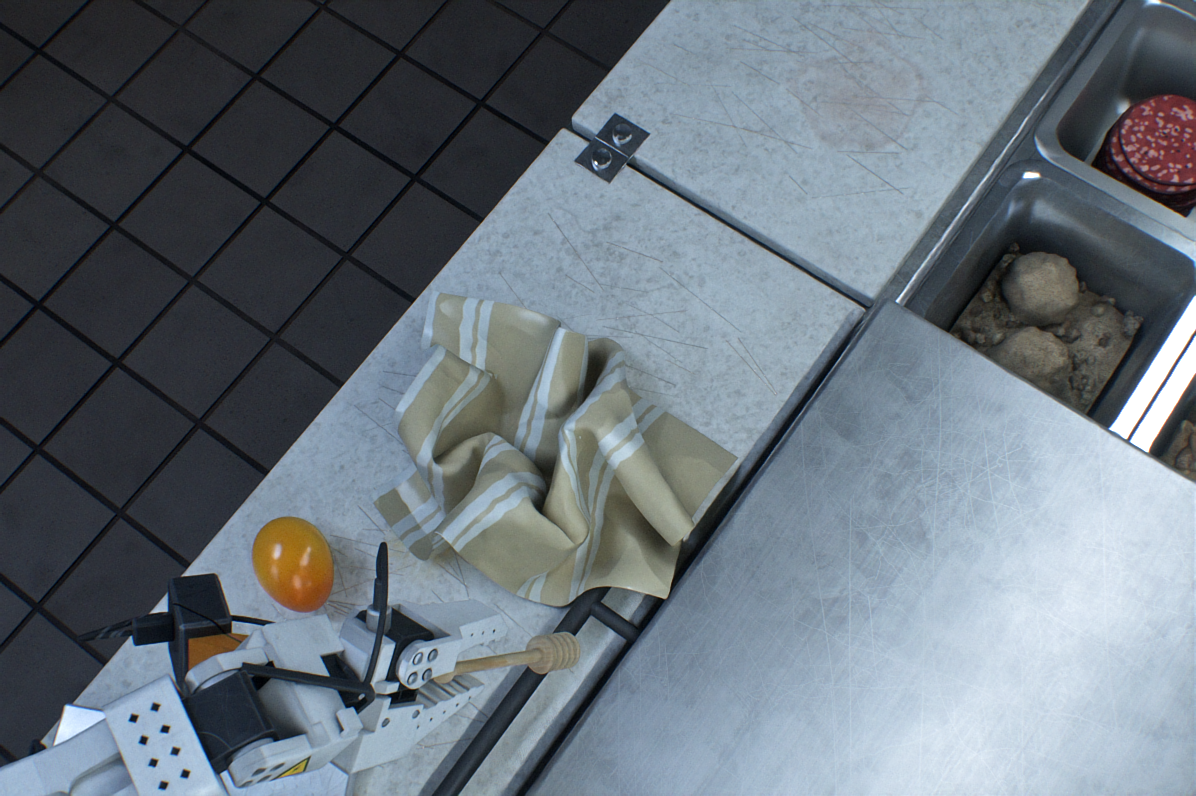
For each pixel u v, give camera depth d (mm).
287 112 2040
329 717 573
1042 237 974
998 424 796
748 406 846
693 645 755
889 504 781
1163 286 936
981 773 723
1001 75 929
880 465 790
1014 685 739
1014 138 929
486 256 894
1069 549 766
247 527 830
